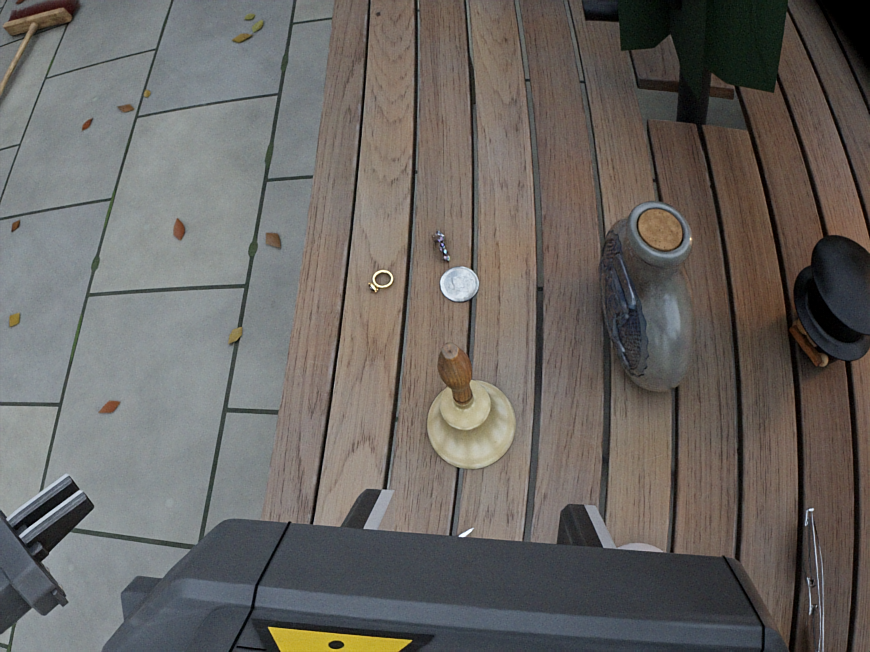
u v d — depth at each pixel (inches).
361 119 29.51
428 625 3.71
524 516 23.01
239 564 4.36
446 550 4.27
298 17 69.54
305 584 4.07
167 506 63.63
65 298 74.80
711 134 21.20
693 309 17.41
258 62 70.50
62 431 70.90
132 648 4.52
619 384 22.10
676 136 22.04
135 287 70.70
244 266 65.32
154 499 64.39
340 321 28.00
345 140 29.36
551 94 25.07
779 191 19.47
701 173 21.35
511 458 23.58
